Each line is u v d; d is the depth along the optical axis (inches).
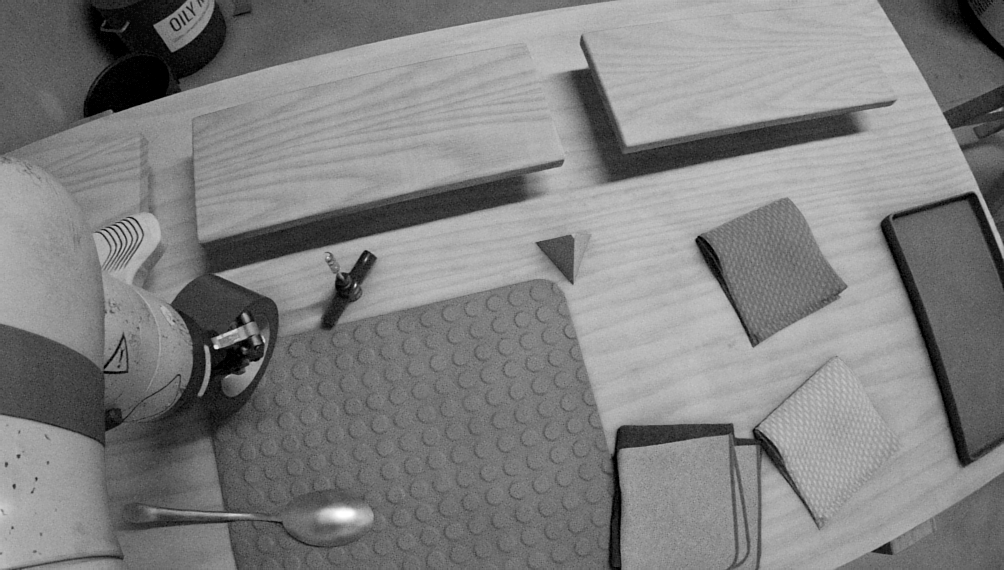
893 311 22.85
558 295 22.70
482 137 21.88
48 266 5.32
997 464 20.61
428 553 19.64
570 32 26.88
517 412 21.28
